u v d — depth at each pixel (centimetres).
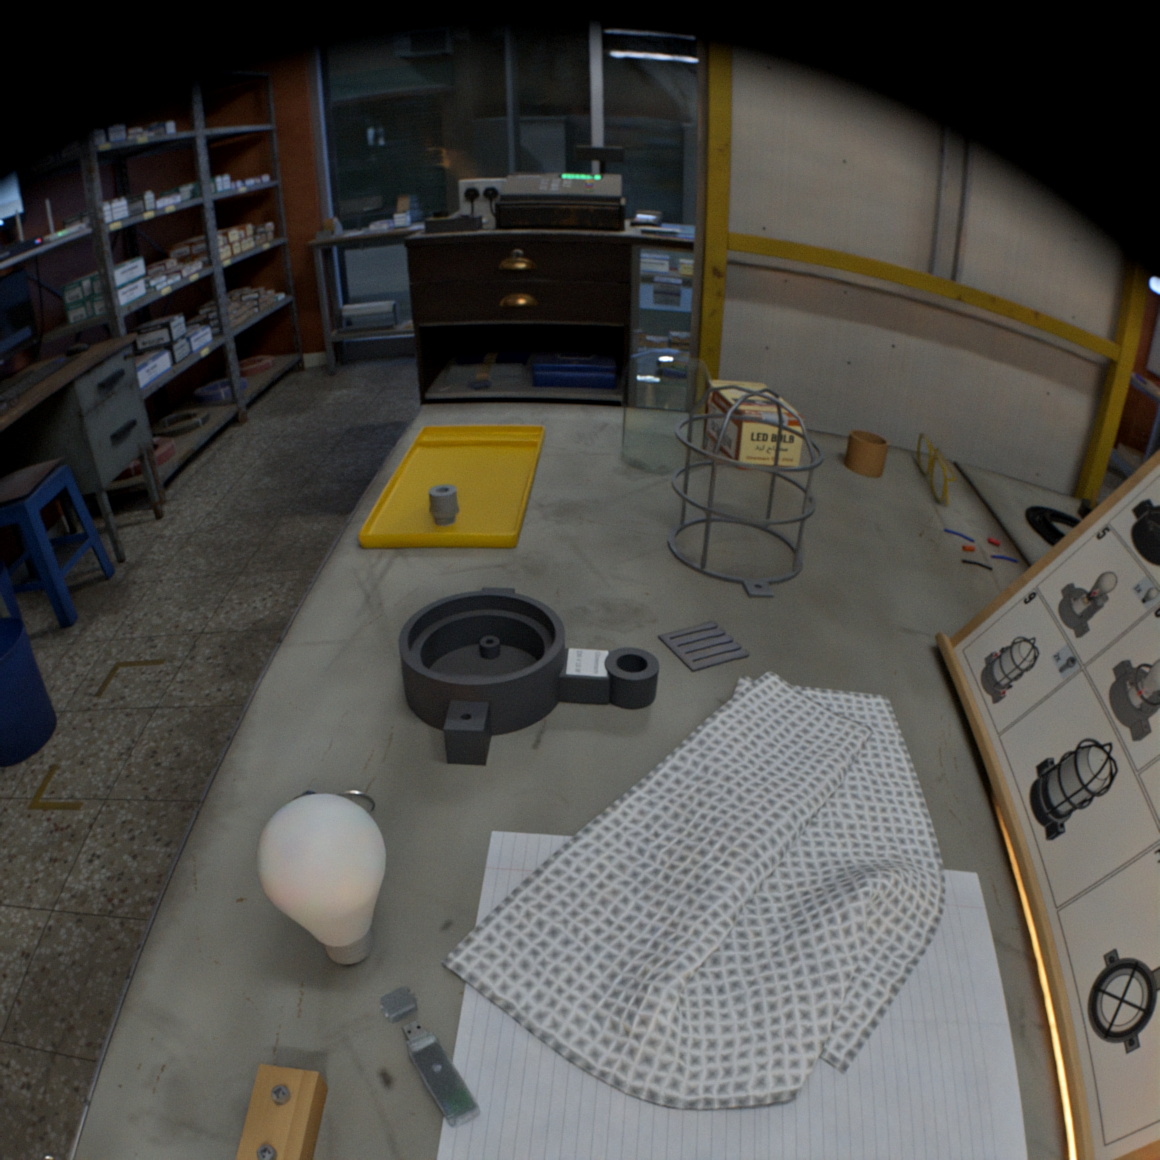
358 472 253.7
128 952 142.2
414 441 79.8
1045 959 40.5
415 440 80.0
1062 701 45.3
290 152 237.0
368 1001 42.2
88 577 226.2
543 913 44.6
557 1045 40.1
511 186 160.0
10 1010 135.1
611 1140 37.5
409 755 52.3
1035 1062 38.5
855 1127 37.2
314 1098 37.3
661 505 72.1
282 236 280.9
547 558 66.0
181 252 232.7
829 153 63.3
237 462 270.4
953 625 61.5
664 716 53.9
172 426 282.0
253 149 232.5
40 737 175.1
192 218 248.8
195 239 230.6
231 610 204.9
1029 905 42.8
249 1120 36.3
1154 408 258.8
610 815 48.5
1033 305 74.1
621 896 45.1
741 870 44.0
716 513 59.0
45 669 197.2
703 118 62.7
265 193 257.3
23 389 161.6
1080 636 44.6
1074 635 45.1
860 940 40.6
